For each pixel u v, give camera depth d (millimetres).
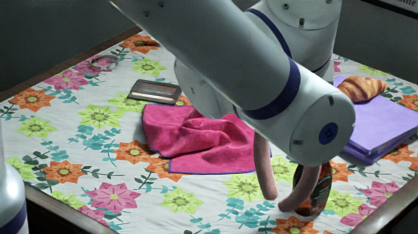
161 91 2185
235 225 1821
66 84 2210
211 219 1833
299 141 1259
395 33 2440
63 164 1961
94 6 3062
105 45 2366
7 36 3383
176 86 2202
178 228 1809
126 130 2067
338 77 2197
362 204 1885
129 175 1938
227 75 1178
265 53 1196
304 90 1259
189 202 1873
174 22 1095
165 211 1848
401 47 2445
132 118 2105
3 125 2068
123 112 2123
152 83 2209
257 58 1185
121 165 1964
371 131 2023
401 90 2235
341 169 1977
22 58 3379
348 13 2502
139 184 1915
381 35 2467
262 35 1201
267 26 1380
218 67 1164
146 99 2160
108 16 3041
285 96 1238
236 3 2712
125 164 1967
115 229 1801
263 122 1269
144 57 2321
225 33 1139
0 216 1216
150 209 1852
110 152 2000
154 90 2187
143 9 1072
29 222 2092
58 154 1988
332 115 1263
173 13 1086
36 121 2084
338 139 1290
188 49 1133
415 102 2195
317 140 1268
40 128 2063
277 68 1215
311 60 1449
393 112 2085
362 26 2491
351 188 1926
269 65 1203
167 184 1917
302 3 1387
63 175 1931
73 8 3124
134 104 2151
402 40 2436
